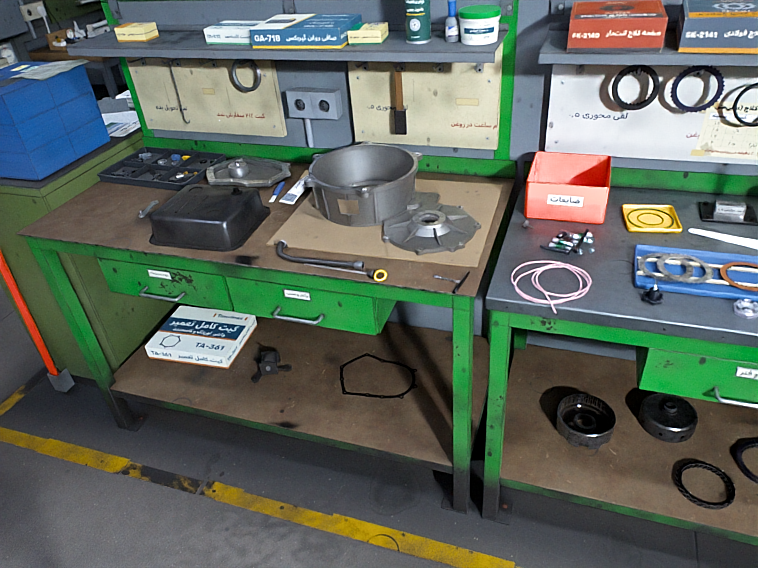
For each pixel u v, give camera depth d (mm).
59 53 3774
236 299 1649
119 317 2265
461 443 1683
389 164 1815
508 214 1889
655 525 1800
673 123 1576
